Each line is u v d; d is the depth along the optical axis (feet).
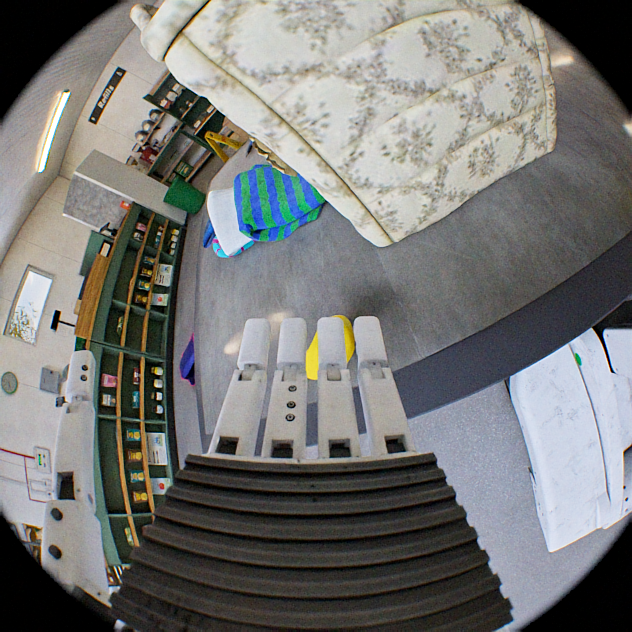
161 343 7.534
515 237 0.527
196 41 0.199
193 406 5.929
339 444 0.301
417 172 0.518
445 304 0.620
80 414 0.219
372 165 0.493
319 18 0.199
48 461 5.048
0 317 5.029
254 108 0.348
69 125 6.296
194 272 7.983
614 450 0.619
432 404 0.579
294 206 0.980
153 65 6.587
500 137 0.434
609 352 0.760
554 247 0.450
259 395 0.346
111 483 4.154
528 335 0.470
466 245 0.615
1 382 4.321
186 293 7.951
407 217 0.653
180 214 10.025
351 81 0.317
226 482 0.174
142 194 8.429
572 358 1.097
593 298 0.365
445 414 2.606
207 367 1.232
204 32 0.188
